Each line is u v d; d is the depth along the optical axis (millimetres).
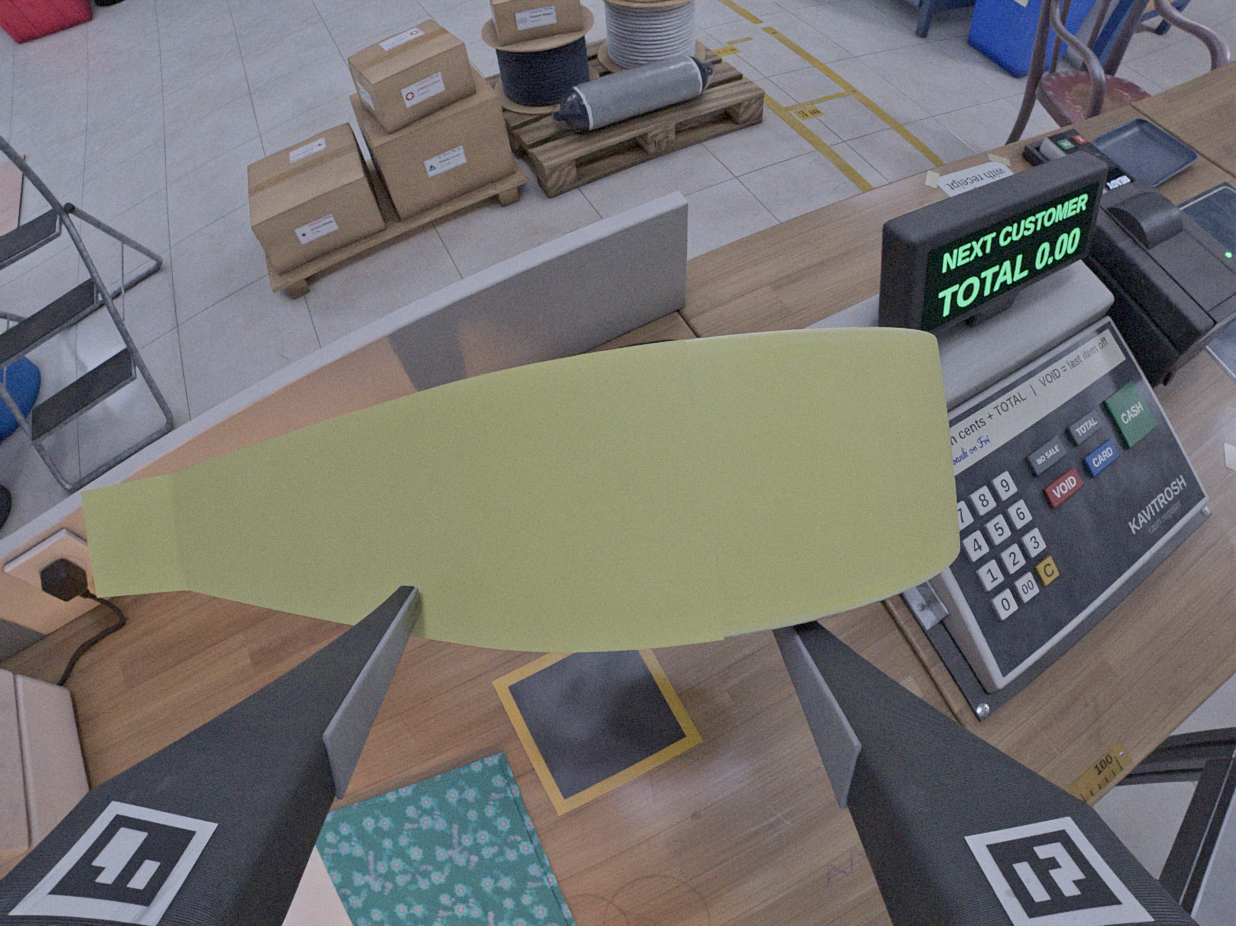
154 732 574
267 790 87
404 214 1990
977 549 540
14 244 1438
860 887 490
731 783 538
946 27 2569
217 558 272
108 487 314
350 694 117
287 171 1860
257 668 600
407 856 522
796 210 2036
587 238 594
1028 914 65
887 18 2596
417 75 1656
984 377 561
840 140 2184
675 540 137
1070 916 64
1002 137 2197
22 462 1854
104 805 76
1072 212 508
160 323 2043
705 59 2215
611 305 680
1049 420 578
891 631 581
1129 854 72
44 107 2914
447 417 154
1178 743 629
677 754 551
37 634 609
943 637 569
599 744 558
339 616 200
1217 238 767
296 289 1989
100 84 2954
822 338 140
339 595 198
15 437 1904
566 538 142
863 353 144
